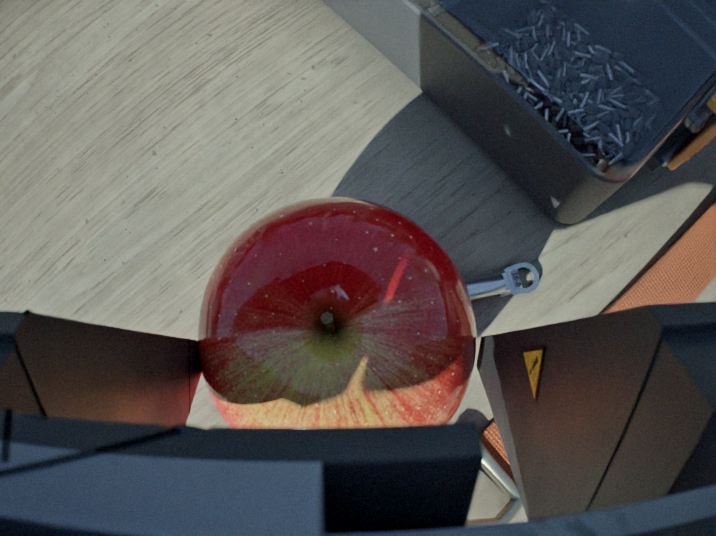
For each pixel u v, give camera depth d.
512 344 0.124
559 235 0.207
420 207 0.211
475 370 0.197
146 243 0.213
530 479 0.107
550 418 0.099
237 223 0.213
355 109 0.222
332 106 0.223
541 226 0.208
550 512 0.095
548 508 0.096
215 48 0.232
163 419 0.116
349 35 0.231
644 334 0.066
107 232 0.215
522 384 0.116
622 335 0.072
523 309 0.201
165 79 0.230
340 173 0.216
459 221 0.210
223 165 0.219
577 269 0.203
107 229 0.215
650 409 0.064
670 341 0.061
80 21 0.242
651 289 0.197
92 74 0.233
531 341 0.111
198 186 0.217
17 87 0.235
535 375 0.107
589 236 0.206
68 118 0.229
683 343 0.061
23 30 0.244
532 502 0.105
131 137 0.224
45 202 0.219
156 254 0.212
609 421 0.074
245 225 0.213
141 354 0.104
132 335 0.100
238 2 0.238
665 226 0.206
